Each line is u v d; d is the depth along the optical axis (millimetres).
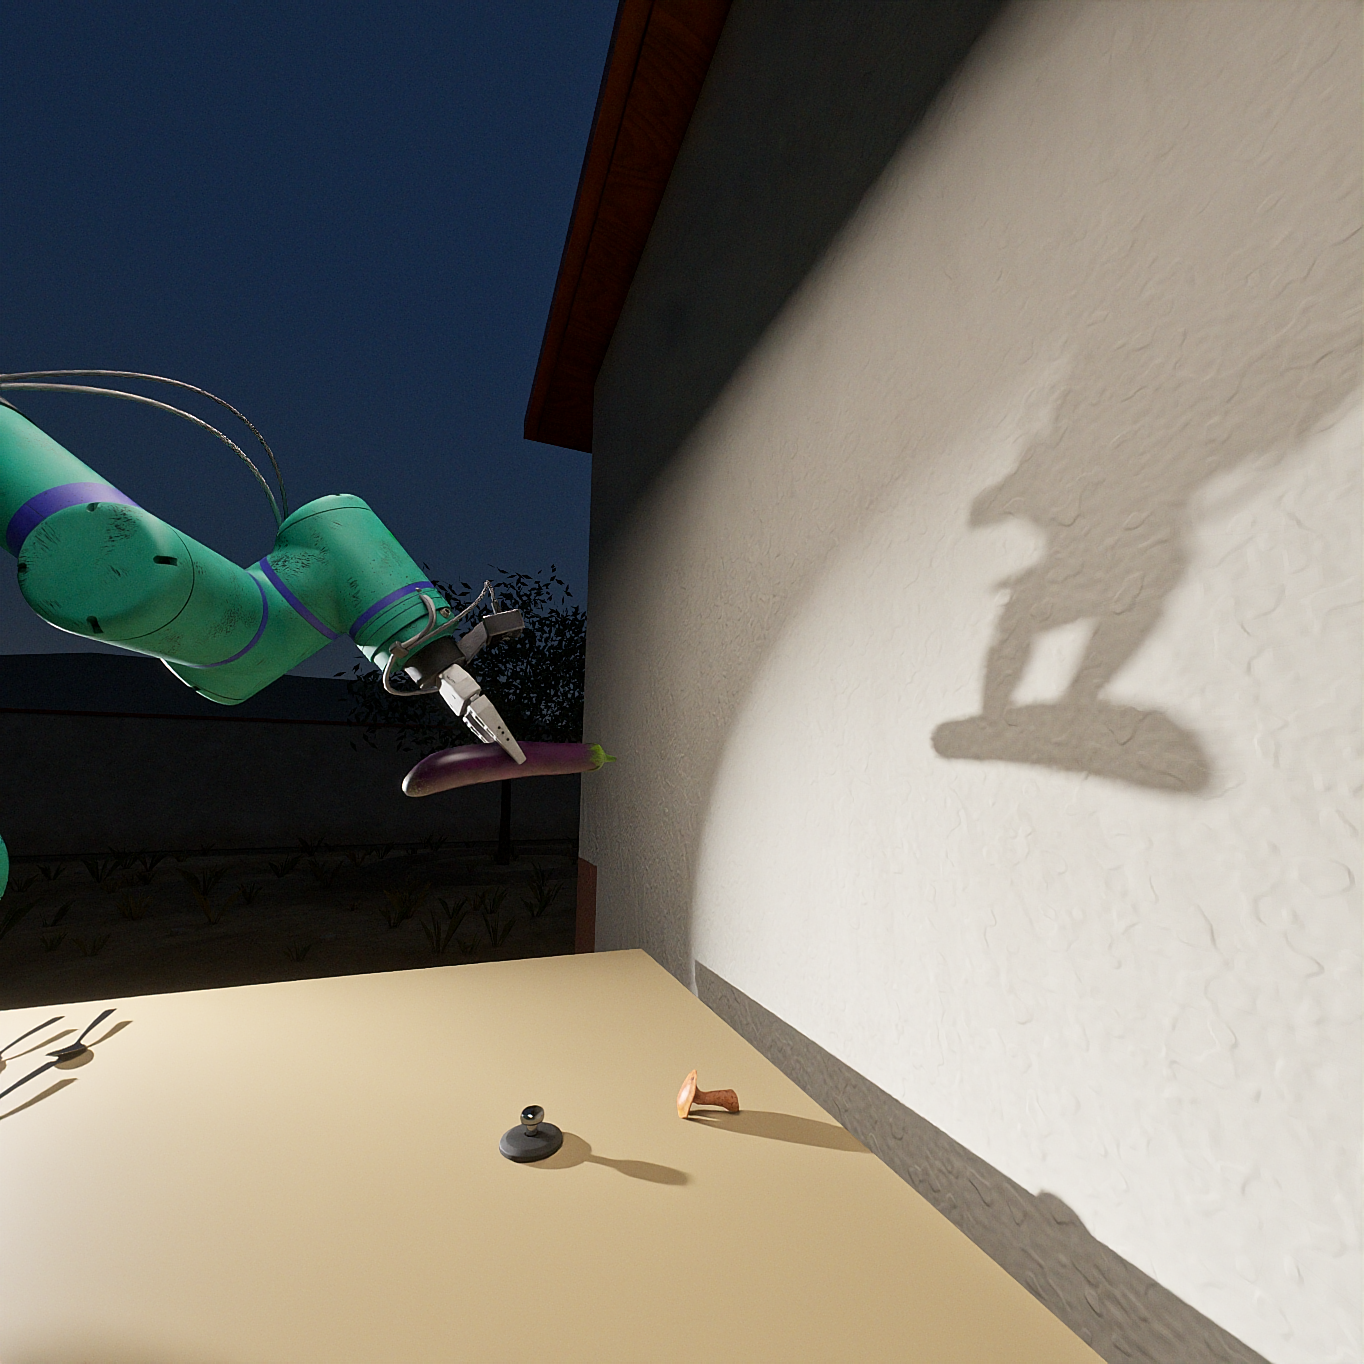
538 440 2623
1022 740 542
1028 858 530
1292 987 370
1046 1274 496
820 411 876
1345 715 356
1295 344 389
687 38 1342
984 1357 335
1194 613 428
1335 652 362
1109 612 481
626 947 1521
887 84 788
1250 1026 387
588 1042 721
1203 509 427
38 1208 449
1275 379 397
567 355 2175
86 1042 726
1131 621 465
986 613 587
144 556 438
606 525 2001
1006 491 576
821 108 932
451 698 653
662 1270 389
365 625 609
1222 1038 399
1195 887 417
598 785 1876
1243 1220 386
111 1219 436
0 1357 337
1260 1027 382
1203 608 423
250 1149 514
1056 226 549
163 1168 491
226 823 10066
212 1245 411
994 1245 540
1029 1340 346
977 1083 564
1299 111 398
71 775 9434
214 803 10043
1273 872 380
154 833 9706
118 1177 481
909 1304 367
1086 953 480
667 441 1489
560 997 870
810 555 874
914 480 690
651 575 1535
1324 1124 355
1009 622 563
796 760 872
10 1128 551
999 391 592
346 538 605
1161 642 445
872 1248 409
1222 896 403
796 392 941
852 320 820
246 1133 537
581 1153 507
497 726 632
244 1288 377
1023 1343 344
